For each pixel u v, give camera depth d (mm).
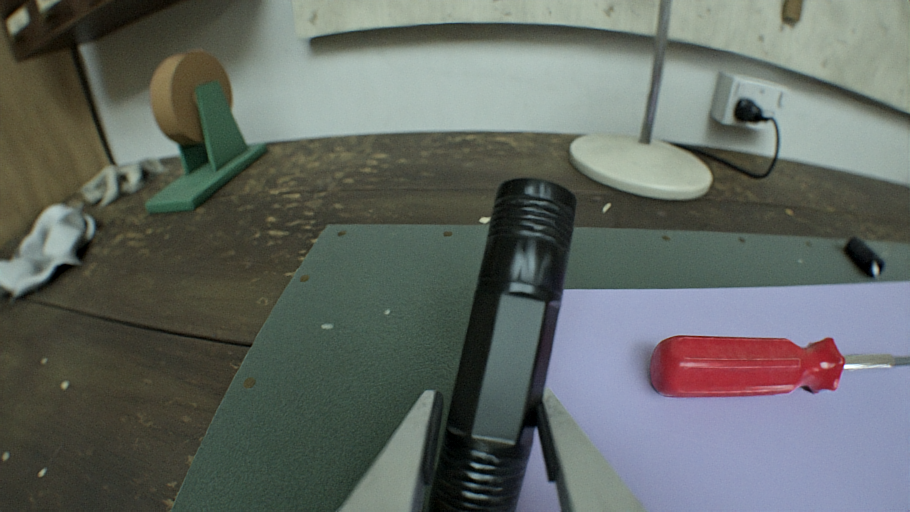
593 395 150
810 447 109
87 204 373
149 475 109
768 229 274
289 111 498
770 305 188
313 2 372
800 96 415
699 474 113
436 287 215
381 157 408
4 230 297
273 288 221
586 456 70
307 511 108
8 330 162
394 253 244
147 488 104
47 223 242
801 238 254
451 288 214
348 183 351
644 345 172
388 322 192
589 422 139
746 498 100
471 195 321
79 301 200
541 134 471
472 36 430
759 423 126
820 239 253
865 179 424
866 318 166
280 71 459
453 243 253
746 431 124
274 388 154
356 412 147
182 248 263
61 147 396
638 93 458
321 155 427
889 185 415
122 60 419
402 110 497
